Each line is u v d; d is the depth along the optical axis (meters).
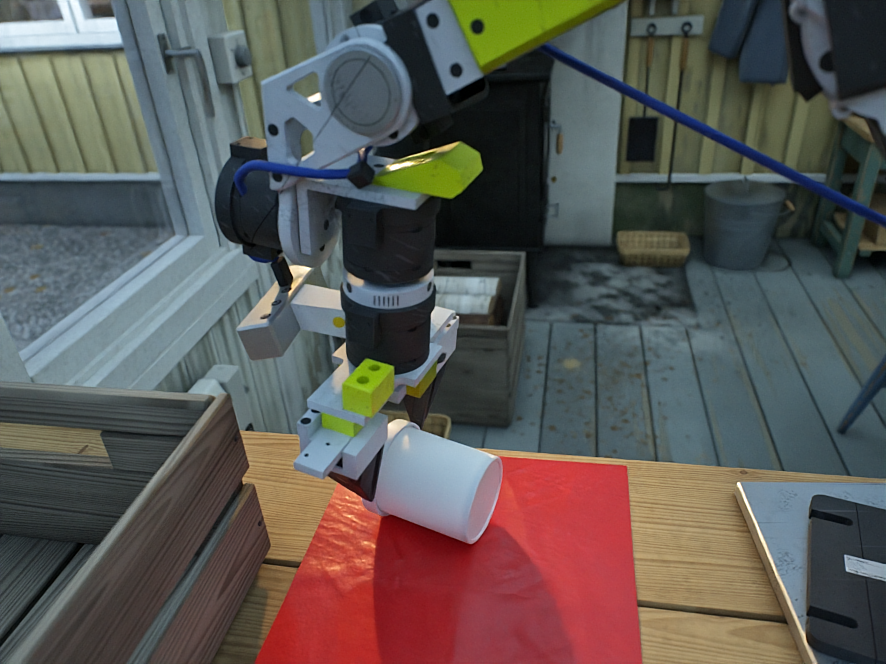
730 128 2.572
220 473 0.413
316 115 0.348
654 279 2.494
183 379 1.144
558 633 0.429
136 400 0.422
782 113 2.514
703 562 0.471
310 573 0.480
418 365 0.446
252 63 2.774
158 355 1.059
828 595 0.415
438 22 0.311
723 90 2.510
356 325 0.411
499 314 1.952
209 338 1.221
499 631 0.433
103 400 0.426
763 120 2.538
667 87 2.525
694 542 0.487
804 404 1.816
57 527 0.502
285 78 0.344
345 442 0.411
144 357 1.024
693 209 2.755
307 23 2.639
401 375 0.439
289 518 0.529
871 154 2.192
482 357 1.699
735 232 2.433
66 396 0.431
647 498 0.526
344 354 0.455
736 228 2.423
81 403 0.429
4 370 0.772
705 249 2.591
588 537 0.495
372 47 0.320
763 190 2.424
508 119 2.064
